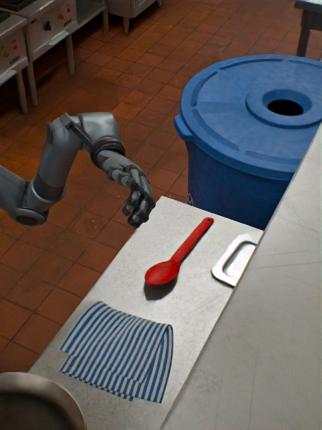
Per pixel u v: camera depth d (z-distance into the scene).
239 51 3.917
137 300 1.239
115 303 1.232
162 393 1.080
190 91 1.934
